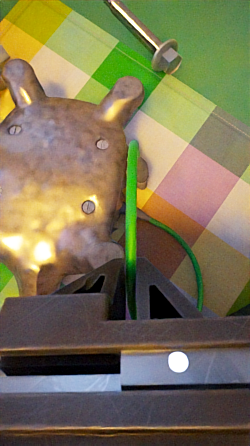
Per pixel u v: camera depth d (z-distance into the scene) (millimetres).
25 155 171
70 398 62
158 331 72
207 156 243
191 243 234
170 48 229
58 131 178
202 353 69
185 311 103
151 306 124
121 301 113
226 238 235
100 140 180
